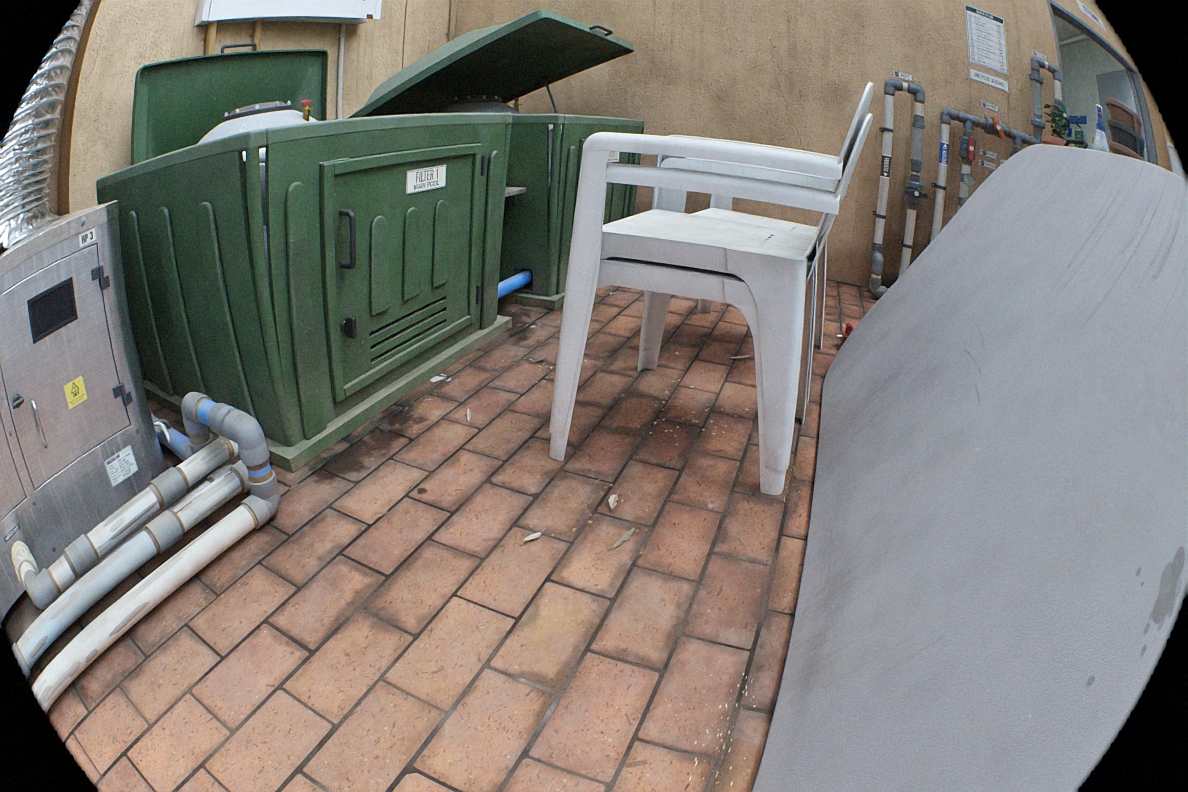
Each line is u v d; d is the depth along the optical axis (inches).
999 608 17.67
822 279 74.19
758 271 41.37
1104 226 24.13
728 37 102.77
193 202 39.90
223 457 41.07
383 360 57.52
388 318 56.67
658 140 38.46
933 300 49.58
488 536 41.02
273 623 30.83
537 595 35.94
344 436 52.10
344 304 49.90
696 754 25.11
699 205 120.06
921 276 57.66
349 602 33.66
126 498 36.65
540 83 113.93
